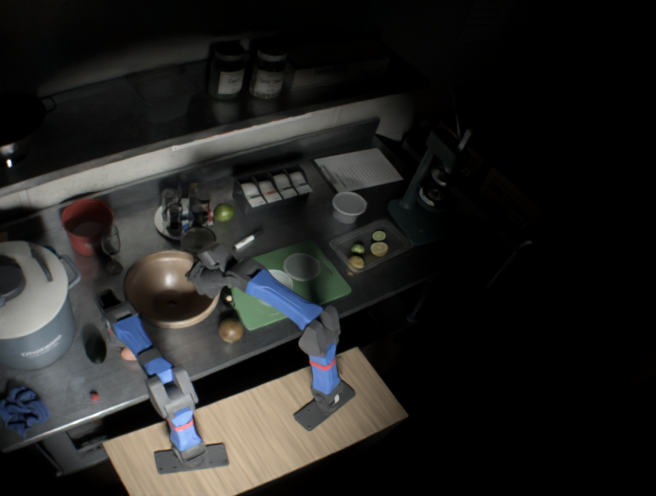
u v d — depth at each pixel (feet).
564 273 11.396
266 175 6.958
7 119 4.396
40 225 5.958
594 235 12.388
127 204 6.567
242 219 6.783
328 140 7.776
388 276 6.663
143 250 6.213
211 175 7.024
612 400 8.156
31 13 3.985
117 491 6.977
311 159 7.675
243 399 5.454
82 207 5.989
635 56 10.284
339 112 7.530
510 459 8.468
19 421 4.623
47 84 4.669
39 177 4.284
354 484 7.777
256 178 6.925
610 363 8.745
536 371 9.681
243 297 6.051
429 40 7.221
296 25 5.815
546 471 8.407
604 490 8.304
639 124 10.821
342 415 5.548
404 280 6.672
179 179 6.744
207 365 5.496
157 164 6.437
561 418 9.129
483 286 8.566
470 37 7.602
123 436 4.928
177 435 4.342
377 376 5.913
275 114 5.338
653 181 11.130
